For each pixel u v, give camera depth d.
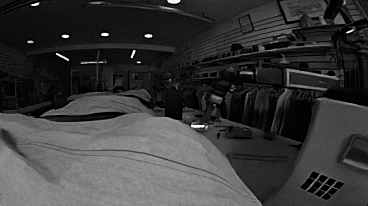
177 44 3.910
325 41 0.699
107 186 0.052
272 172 0.244
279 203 0.102
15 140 0.081
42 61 3.115
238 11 1.597
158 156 0.085
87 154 0.076
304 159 0.095
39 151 0.065
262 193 0.175
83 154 0.077
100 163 0.069
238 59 1.939
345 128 0.057
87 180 0.052
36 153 0.059
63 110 0.337
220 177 0.096
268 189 0.183
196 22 2.249
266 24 1.317
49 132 0.107
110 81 4.992
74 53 3.659
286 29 1.084
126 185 0.057
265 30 1.374
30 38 1.375
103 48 3.280
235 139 0.495
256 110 1.333
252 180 0.229
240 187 0.116
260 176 0.238
